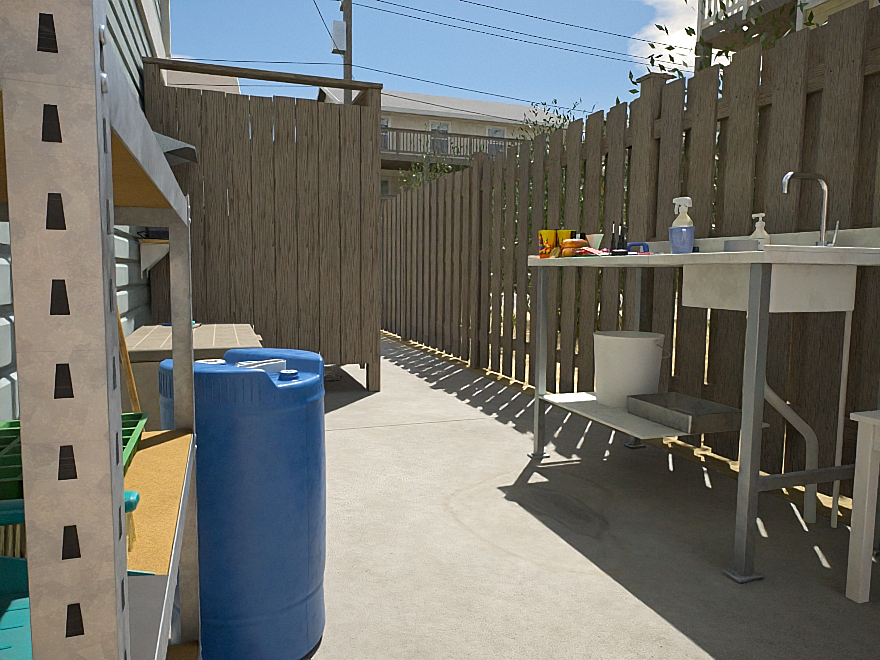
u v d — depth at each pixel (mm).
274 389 1224
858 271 2188
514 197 4603
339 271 4169
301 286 4093
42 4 260
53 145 266
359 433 3216
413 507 2215
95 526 286
